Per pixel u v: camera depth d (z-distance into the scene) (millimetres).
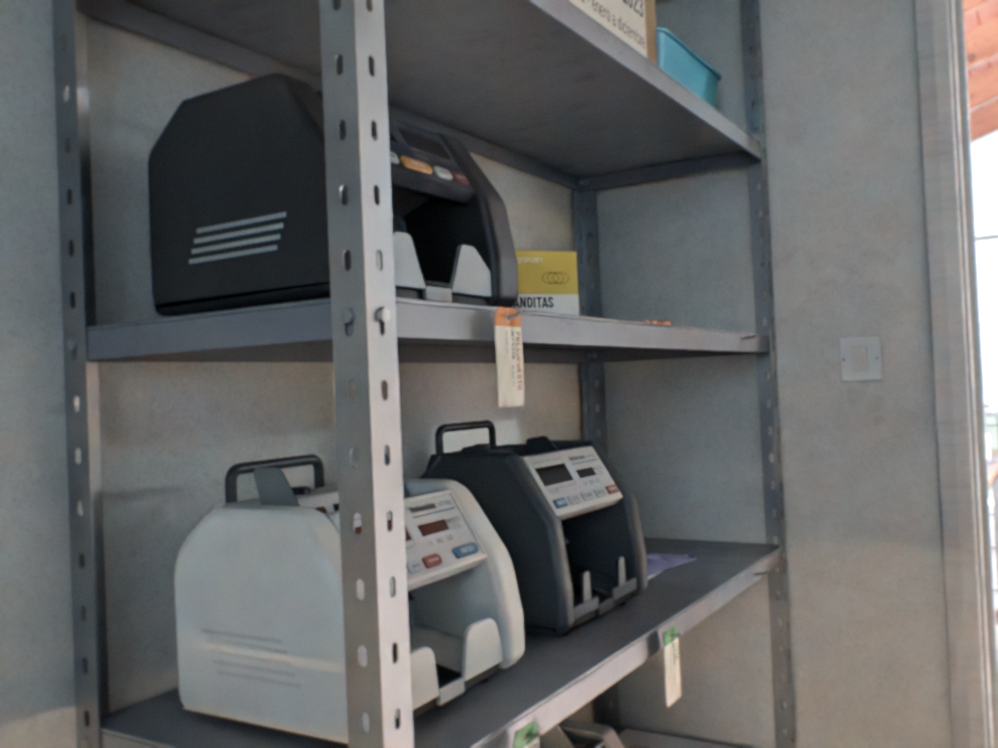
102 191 937
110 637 921
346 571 693
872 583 1601
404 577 705
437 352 1398
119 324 841
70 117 874
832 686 1638
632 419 1839
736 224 1725
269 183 790
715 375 1748
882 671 1593
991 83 4938
